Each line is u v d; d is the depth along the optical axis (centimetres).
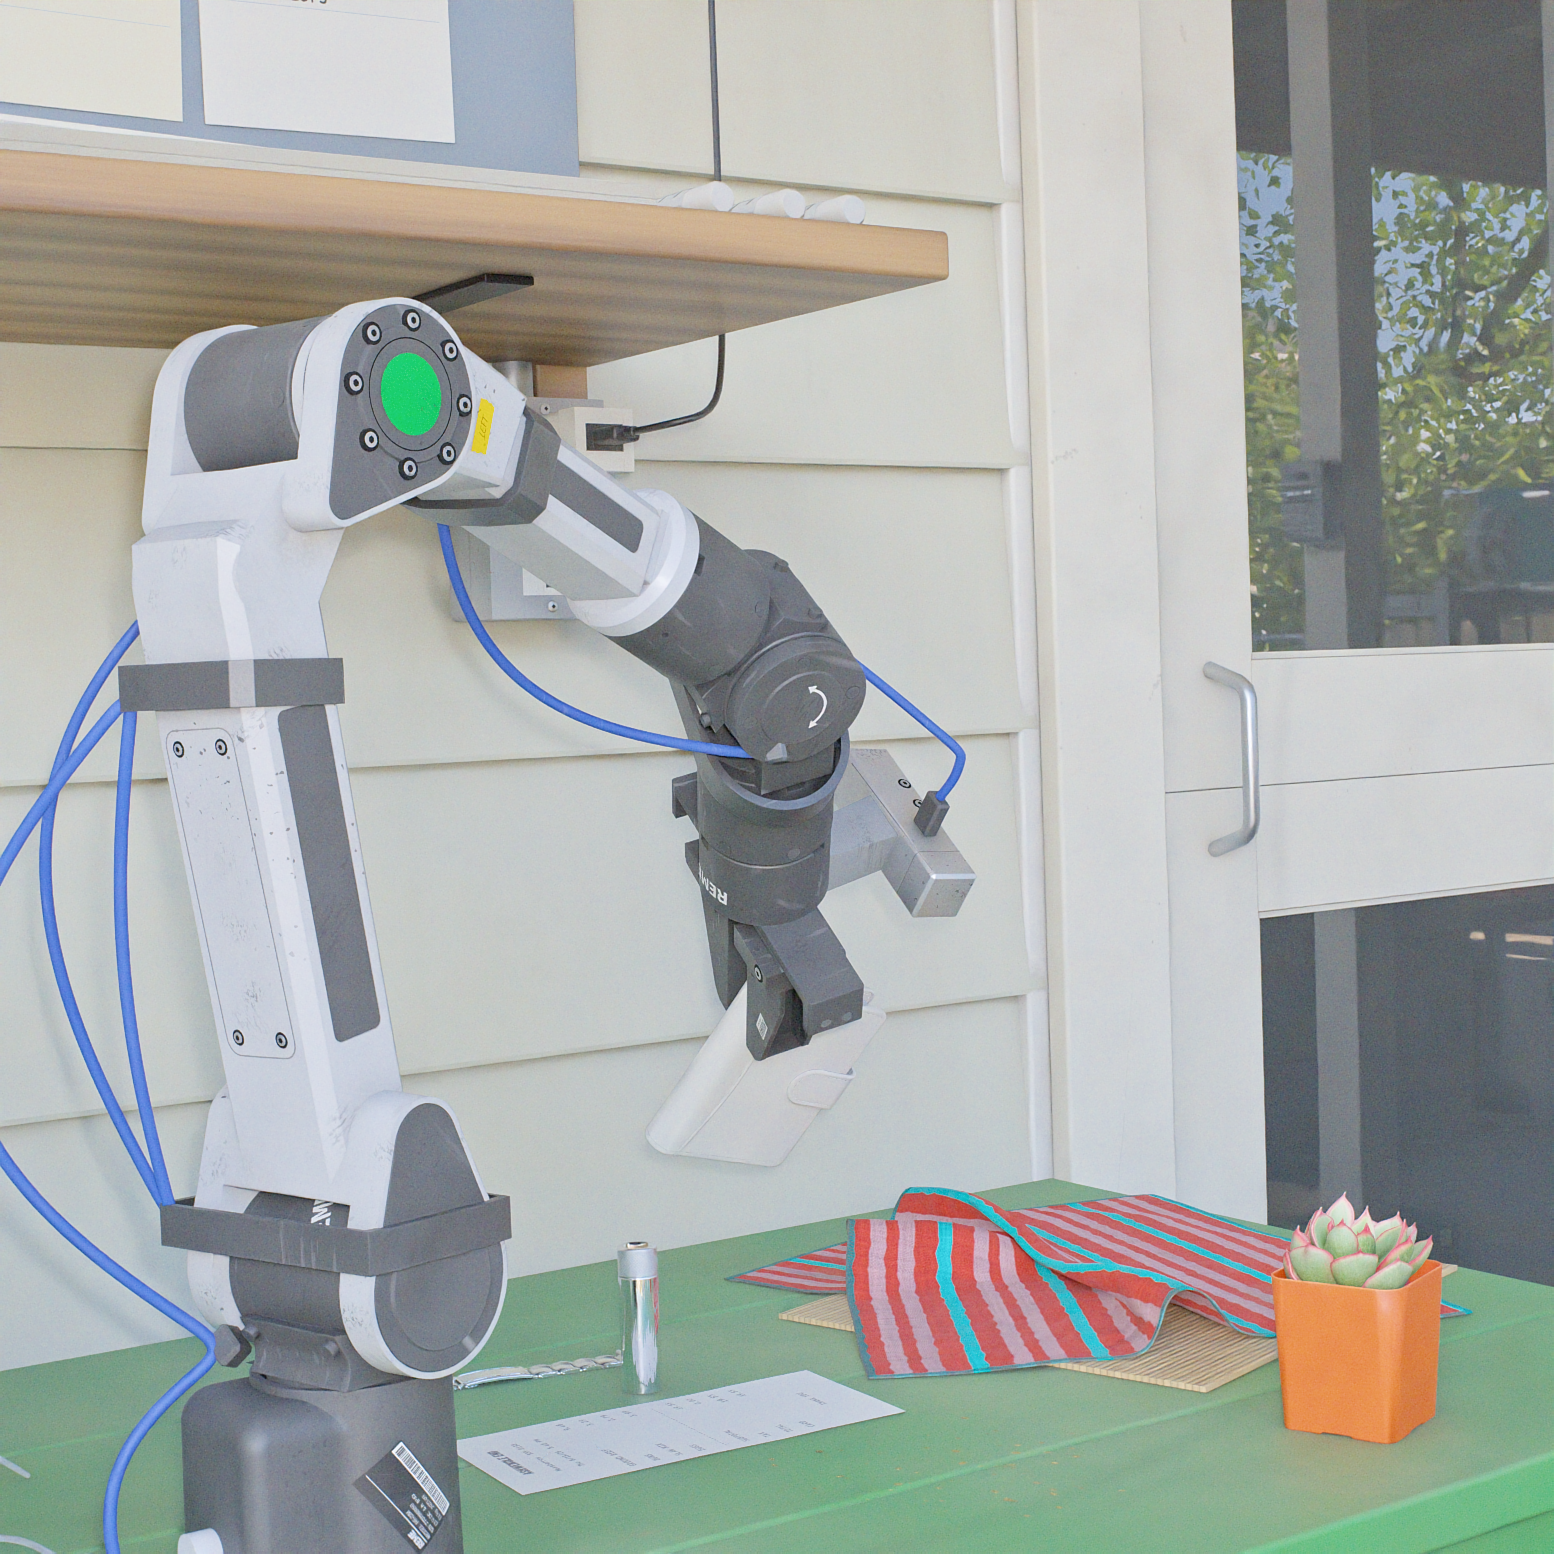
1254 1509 92.0
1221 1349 112.7
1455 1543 94.0
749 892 106.3
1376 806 174.6
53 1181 122.9
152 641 78.9
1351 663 173.0
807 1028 105.5
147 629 78.9
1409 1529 92.4
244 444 80.4
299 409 78.4
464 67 132.4
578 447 125.6
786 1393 109.1
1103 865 157.8
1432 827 177.9
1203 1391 107.0
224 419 80.6
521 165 134.4
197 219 90.9
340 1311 79.1
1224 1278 125.3
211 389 80.9
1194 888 164.8
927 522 153.3
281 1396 80.4
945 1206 137.5
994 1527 91.2
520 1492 96.9
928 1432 103.0
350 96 128.5
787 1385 110.4
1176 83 163.1
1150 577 159.8
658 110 141.2
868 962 150.2
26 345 121.1
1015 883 157.0
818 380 147.8
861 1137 150.6
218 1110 83.9
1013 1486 95.7
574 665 138.7
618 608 92.7
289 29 126.6
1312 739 170.9
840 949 106.7
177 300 108.4
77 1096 122.7
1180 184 163.4
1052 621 155.6
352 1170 79.3
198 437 81.6
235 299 108.7
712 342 143.7
